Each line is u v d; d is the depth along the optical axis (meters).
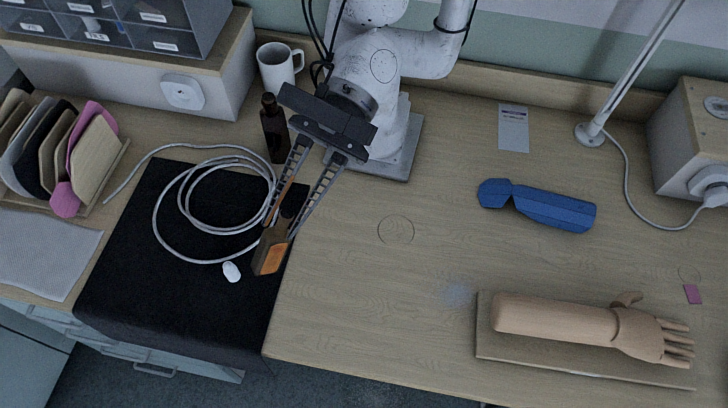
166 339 0.815
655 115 1.023
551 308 0.713
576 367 0.766
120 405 1.513
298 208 0.926
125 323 0.801
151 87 0.993
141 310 0.809
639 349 0.702
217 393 1.542
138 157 0.987
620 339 0.697
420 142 1.024
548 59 0.993
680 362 0.722
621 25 0.890
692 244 0.908
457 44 0.747
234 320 0.807
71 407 1.504
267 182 0.956
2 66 1.093
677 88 0.950
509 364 0.783
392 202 0.943
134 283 0.837
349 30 0.644
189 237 0.887
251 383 1.561
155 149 0.991
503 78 1.037
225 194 0.939
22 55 0.982
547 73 1.019
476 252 0.890
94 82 1.016
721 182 0.863
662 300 0.847
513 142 1.030
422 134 1.036
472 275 0.865
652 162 1.002
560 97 1.051
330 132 0.581
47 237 0.883
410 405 1.537
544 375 0.774
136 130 1.025
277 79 1.038
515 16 0.921
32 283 0.834
